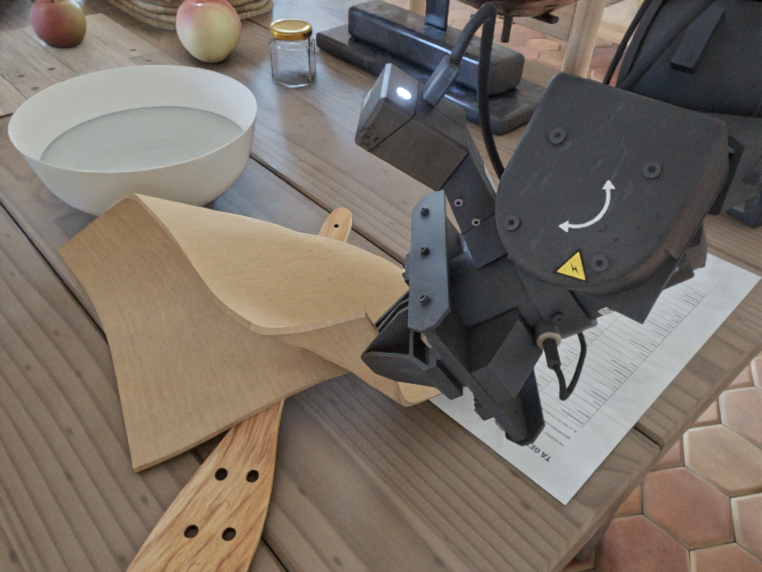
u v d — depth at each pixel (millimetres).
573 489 369
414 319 267
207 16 781
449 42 740
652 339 464
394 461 380
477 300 291
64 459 376
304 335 327
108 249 454
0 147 651
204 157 484
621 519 1176
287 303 376
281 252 394
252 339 410
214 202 586
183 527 340
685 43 255
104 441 386
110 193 479
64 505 354
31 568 328
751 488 1233
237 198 592
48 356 437
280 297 376
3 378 422
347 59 838
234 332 418
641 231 203
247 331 415
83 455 379
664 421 408
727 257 541
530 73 834
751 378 1450
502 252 285
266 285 376
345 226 460
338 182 617
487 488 368
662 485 1230
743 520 1181
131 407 400
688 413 415
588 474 377
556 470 378
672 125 202
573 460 384
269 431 378
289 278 386
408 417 405
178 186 490
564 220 216
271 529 346
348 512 355
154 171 468
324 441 390
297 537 343
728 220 584
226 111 609
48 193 590
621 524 1167
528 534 348
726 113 258
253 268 379
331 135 690
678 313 486
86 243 455
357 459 381
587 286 212
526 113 707
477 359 274
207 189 513
